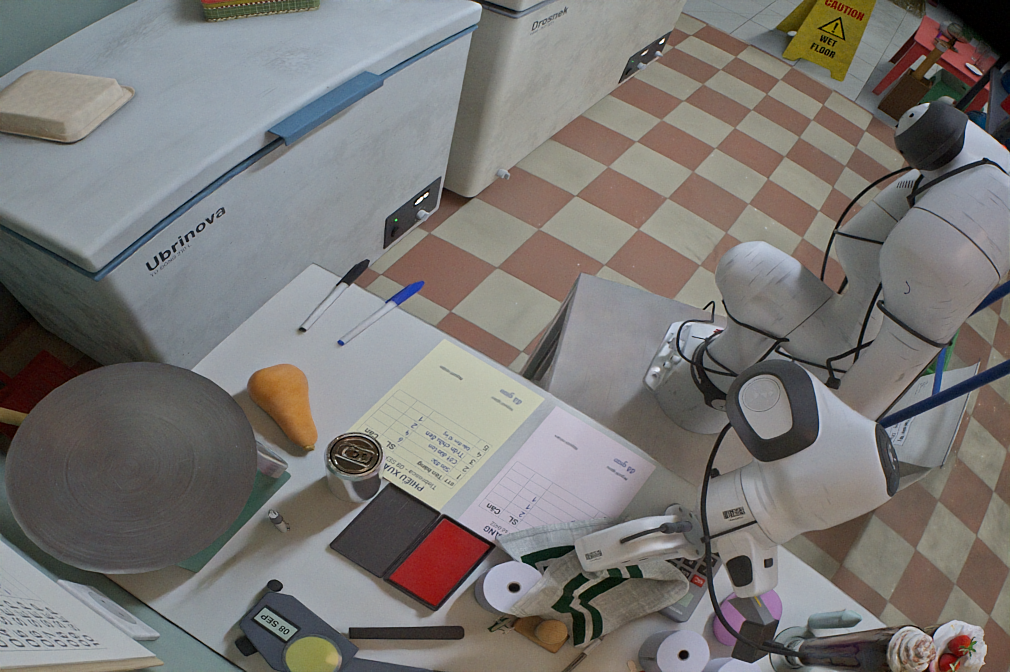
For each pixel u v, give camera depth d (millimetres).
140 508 634
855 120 2007
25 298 1405
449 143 1440
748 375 575
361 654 820
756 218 1845
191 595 832
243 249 1161
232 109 893
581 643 794
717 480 603
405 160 1350
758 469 569
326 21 950
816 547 1622
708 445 1055
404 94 1101
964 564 1616
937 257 431
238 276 1227
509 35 1101
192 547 615
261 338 903
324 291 919
